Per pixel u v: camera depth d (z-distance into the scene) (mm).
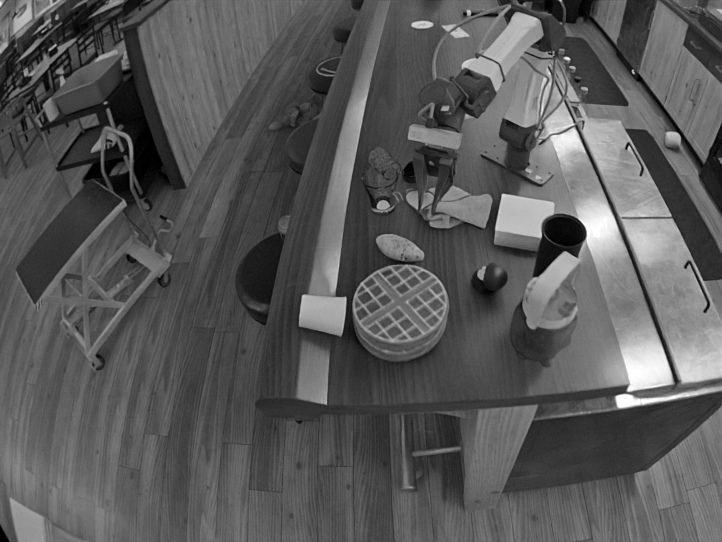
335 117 1282
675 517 1611
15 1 3830
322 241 973
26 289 1230
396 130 1306
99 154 2070
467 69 879
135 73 1917
